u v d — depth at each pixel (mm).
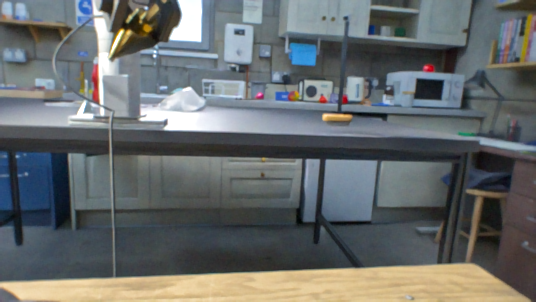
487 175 2158
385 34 2793
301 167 2506
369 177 2606
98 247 2120
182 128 864
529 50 2047
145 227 2452
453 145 925
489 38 2625
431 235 2555
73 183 2278
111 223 2426
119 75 804
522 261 1692
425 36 2753
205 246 2202
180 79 2806
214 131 844
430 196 2724
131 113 834
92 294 335
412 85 2661
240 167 2433
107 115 817
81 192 2291
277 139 866
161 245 2187
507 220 1779
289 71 2935
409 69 3104
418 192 2700
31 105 1388
